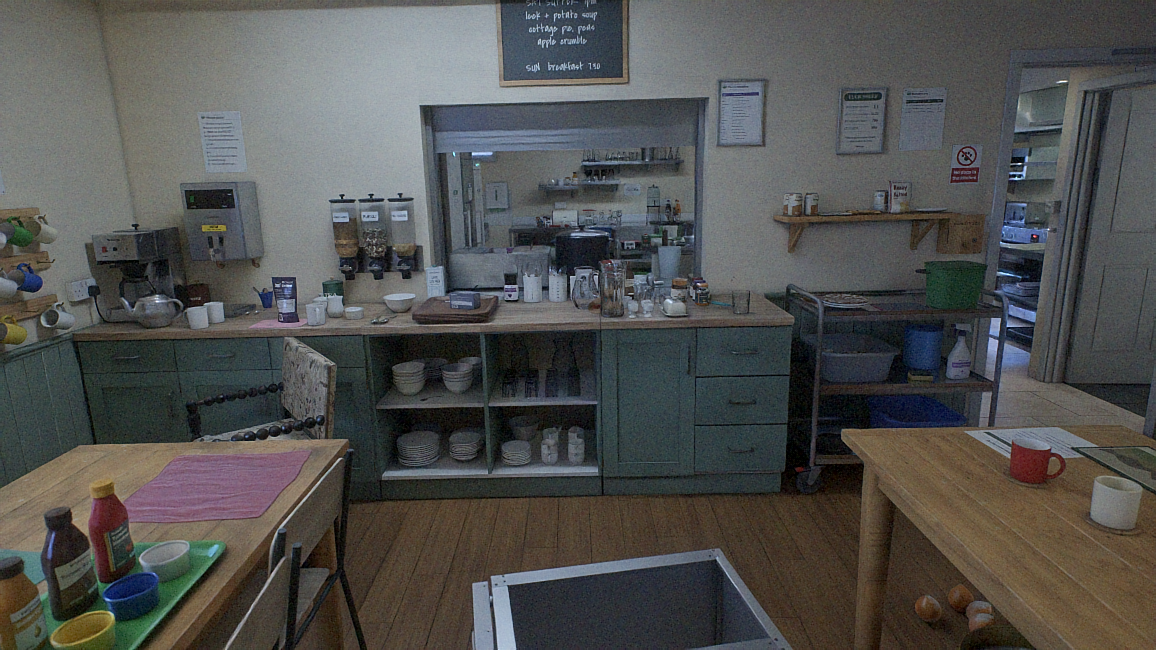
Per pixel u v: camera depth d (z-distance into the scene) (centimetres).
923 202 346.3
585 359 365.5
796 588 251.7
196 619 125.6
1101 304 458.6
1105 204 444.7
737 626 170.4
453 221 527.1
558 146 360.0
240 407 314.5
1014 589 127.8
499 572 266.5
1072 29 327.4
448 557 277.8
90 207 320.7
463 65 333.6
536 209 884.3
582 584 174.5
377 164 344.8
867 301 310.3
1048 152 674.8
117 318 322.6
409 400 321.9
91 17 325.2
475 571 267.4
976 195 345.3
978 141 339.4
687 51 331.1
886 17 326.9
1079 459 182.3
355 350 306.9
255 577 189.8
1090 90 431.2
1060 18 326.4
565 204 879.1
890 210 333.0
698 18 327.7
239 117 340.0
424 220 350.9
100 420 315.7
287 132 341.7
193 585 135.5
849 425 355.0
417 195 348.1
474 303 318.5
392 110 338.7
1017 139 724.1
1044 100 630.1
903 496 168.5
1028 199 727.1
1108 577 131.0
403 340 364.1
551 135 357.9
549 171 873.2
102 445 209.4
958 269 301.7
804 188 345.3
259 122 340.7
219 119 340.3
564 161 870.2
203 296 349.3
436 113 352.5
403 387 323.1
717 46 330.5
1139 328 460.2
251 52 333.3
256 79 336.1
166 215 351.7
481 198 689.9
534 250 394.3
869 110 335.9
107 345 307.5
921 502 161.0
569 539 289.0
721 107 336.2
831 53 330.7
